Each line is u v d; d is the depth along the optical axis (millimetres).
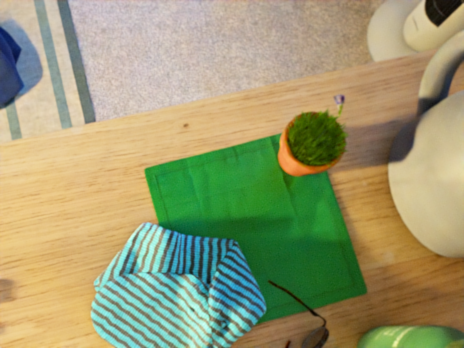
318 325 502
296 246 513
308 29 1410
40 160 531
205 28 1414
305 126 474
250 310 469
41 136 535
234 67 1395
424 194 466
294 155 482
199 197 521
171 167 527
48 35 1412
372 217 518
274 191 522
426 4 1235
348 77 540
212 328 470
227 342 476
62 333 505
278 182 523
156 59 1402
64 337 504
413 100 536
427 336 397
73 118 1374
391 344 431
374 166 526
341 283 507
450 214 446
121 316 501
